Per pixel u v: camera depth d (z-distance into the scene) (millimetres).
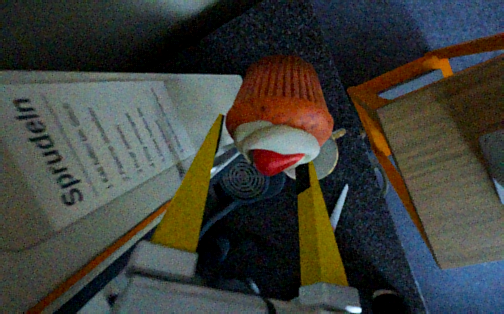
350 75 1227
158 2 394
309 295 143
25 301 99
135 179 163
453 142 434
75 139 137
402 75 1038
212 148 153
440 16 1072
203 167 143
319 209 169
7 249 99
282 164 167
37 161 117
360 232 479
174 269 105
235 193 501
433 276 1360
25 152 114
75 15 340
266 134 153
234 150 236
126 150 165
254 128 157
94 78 164
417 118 440
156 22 451
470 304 1342
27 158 114
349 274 508
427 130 440
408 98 436
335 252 156
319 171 439
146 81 206
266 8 426
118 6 361
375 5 1127
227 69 472
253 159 172
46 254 110
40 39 357
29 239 105
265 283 574
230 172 493
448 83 415
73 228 123
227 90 356
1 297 93
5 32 314
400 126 451
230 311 101
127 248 145
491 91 401
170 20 466
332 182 470
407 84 954
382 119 456
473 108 414
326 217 168
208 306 98
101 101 161
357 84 1229
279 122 153
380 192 450
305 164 191
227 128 179
